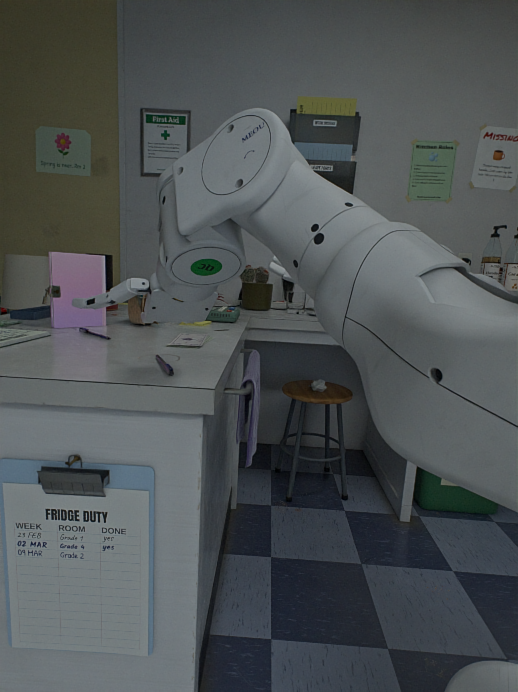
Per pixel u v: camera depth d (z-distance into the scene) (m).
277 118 0.288
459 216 1.992
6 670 0.648
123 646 0.620
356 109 1.922
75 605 0.611
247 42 1.888
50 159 2.011
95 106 1.961
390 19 1.851
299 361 2.152
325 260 0.260
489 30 1.846
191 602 0.614
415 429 0.197
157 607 0.618
